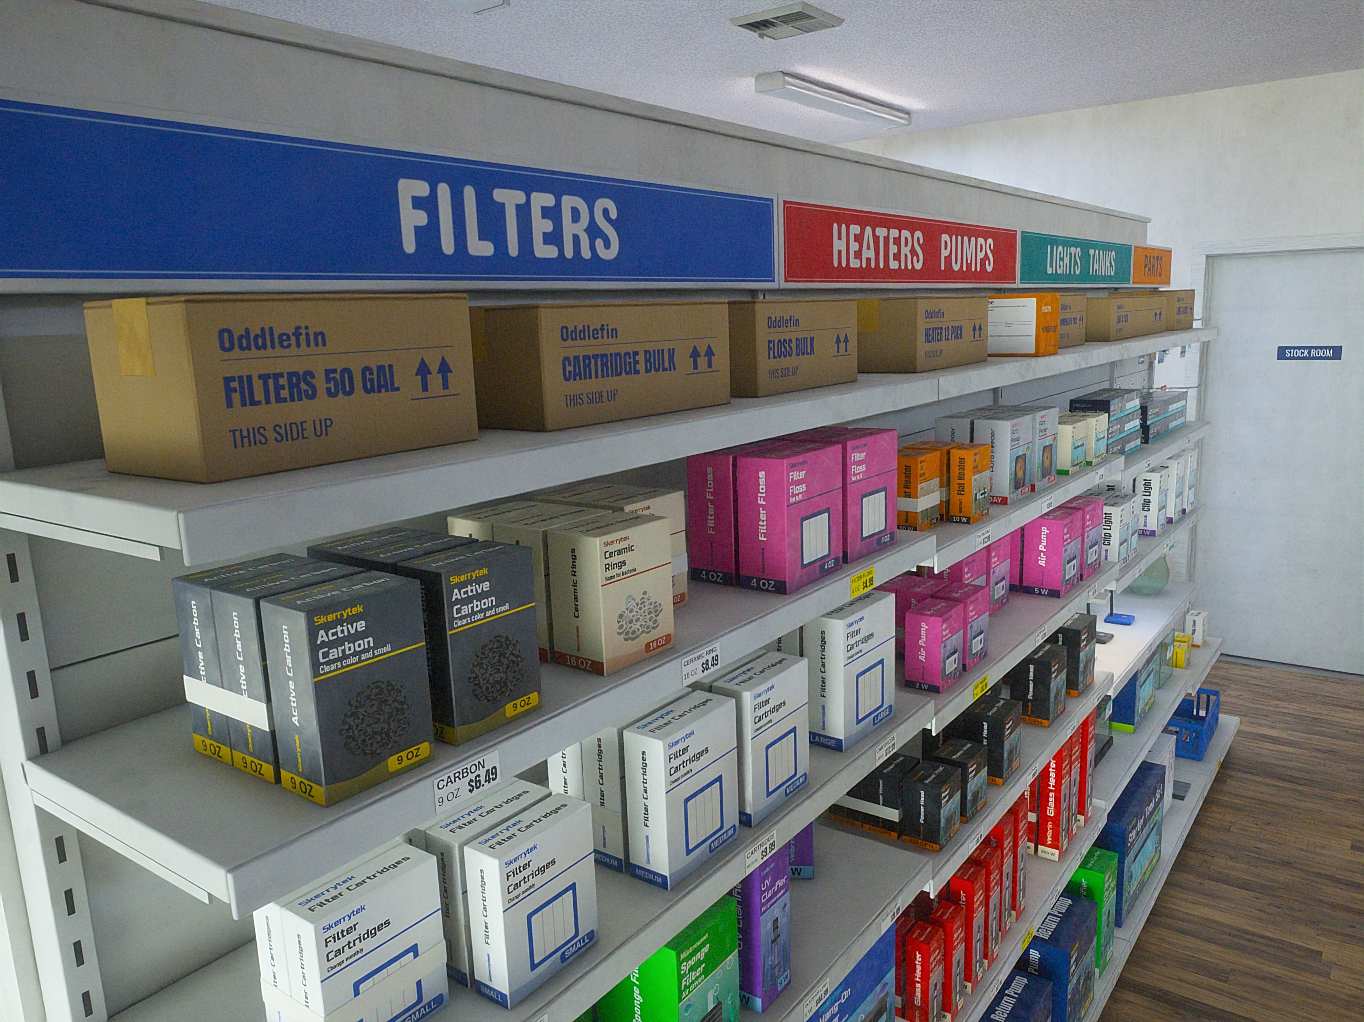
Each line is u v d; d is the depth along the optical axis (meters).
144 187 0.839
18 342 0.824
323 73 1.070
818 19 3.278
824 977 1.382
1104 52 3.913
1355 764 3.940
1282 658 5.025
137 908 0.943
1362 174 4.427
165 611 0.940
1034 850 2.445
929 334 1.626
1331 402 4.711
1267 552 4.980
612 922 1.046
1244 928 2.947
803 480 1.256
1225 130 4.702
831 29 3.455
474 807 0.987
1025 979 2.197
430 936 0.902
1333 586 4.839
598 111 1.413
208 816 0.733
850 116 4.693
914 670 1.727
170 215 0.858
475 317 0.987
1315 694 4.637
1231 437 4.984
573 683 0.974
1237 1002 2.640
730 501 1.274
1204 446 5.063
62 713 0.875
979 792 1.888
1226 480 5.031
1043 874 2.363
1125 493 2.768
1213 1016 2.592
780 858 1.315
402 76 1.149
